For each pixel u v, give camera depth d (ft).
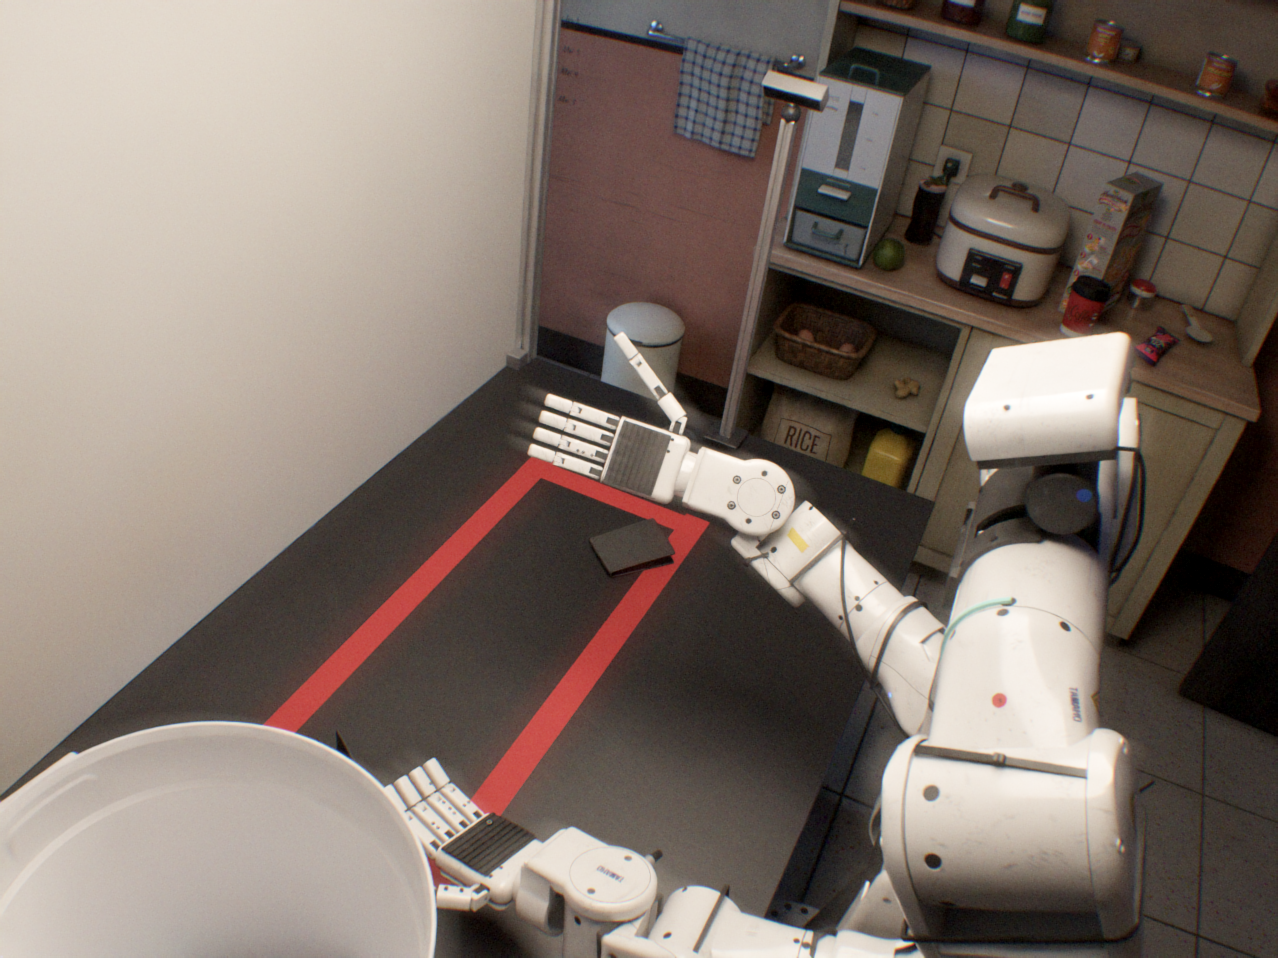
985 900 1.825
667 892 3.427
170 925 2.583
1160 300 7.936
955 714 1.971
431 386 5.251
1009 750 1.868
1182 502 7.316
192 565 3.964
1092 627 2.032
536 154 5.262
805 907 4.892
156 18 2.845
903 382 8.478
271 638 4.112
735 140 8.614
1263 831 7.009
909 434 8.692
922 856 1.850
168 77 2.980
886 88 6.734
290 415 4.229
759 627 4.508
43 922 2.179
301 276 3.965
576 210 9.933
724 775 3.850
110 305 3.115
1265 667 7.528
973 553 2.276
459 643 4.224
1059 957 1.844
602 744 3.902
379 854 2.320
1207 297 7.818
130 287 3.167
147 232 3.148
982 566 2.215
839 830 6.725
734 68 8.266
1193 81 6.837
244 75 3.273
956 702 1.983
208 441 3.801
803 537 3.627
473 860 3.012
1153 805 7.131
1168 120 7.247
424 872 2.074
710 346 10.129
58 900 2.220
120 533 3.520
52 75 2.595
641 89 8.973
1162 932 6.279
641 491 3.749
